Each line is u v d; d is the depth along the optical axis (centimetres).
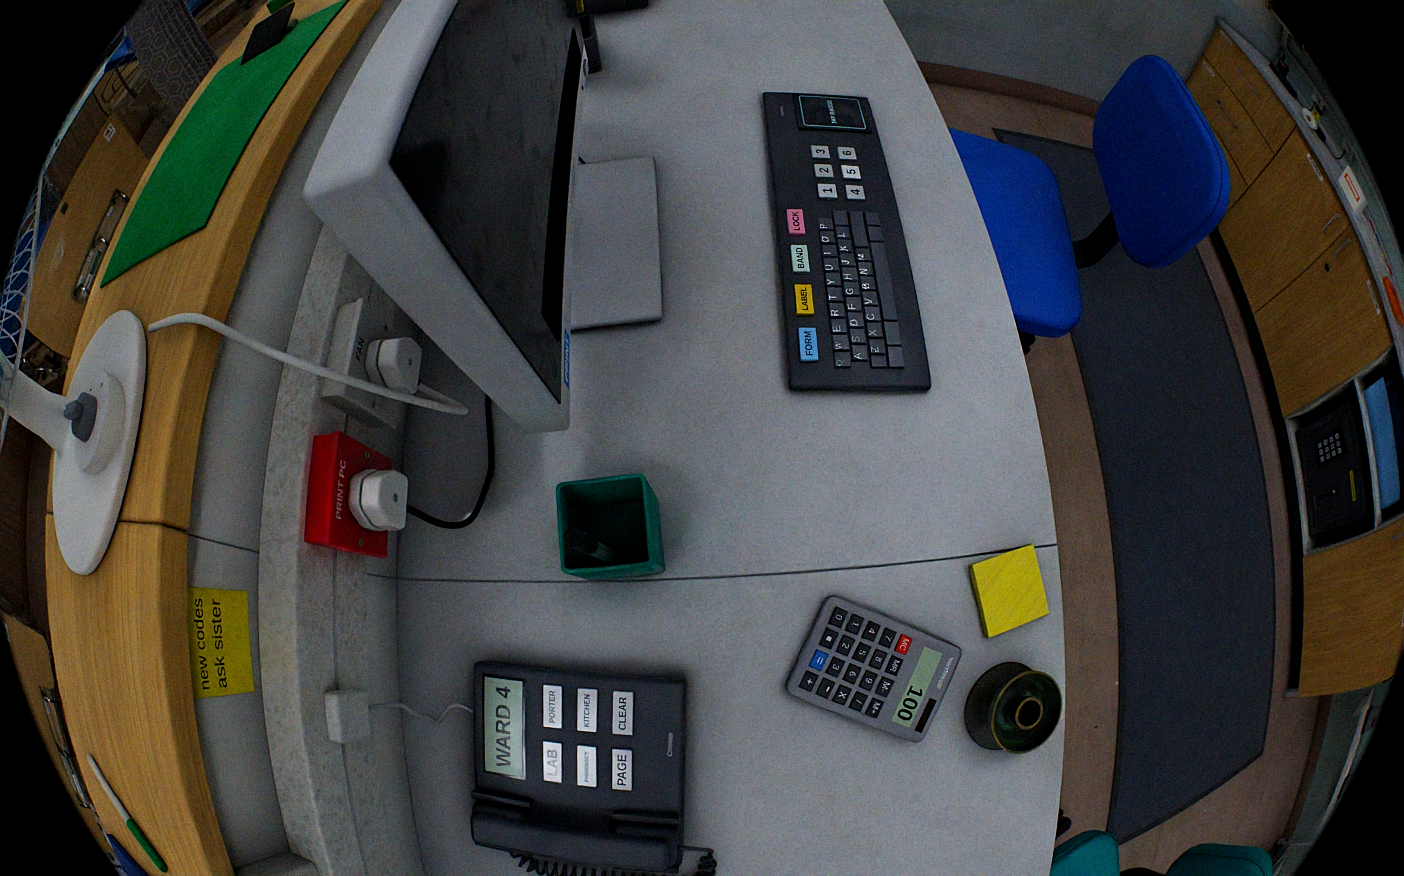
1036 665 49.8
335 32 33.3
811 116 66.6
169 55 88.2
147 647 19.4
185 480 24.1
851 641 50.0
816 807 47.3
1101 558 123.1
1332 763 64.2
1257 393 133.5
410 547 55.1
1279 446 127.0
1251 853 27.6
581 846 40.3
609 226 62.6
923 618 51.8
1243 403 132.3
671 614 52.8
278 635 31.4
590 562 53.7
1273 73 73.7
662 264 62.7
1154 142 59.7
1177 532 122.9
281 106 30.4
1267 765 95.9
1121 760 107.2
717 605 52.9
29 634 54.7
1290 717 99.4
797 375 57.1
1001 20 132.6
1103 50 130.6
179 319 23.8
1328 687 74.7
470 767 48.9
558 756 45.9
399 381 40.7
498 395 39.6
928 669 48.7
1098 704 112.8
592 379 59.3
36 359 89.5
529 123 37.2
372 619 48.5
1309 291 94.8
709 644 52.0
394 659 51.4
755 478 56.0
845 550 53.9
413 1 21.2
